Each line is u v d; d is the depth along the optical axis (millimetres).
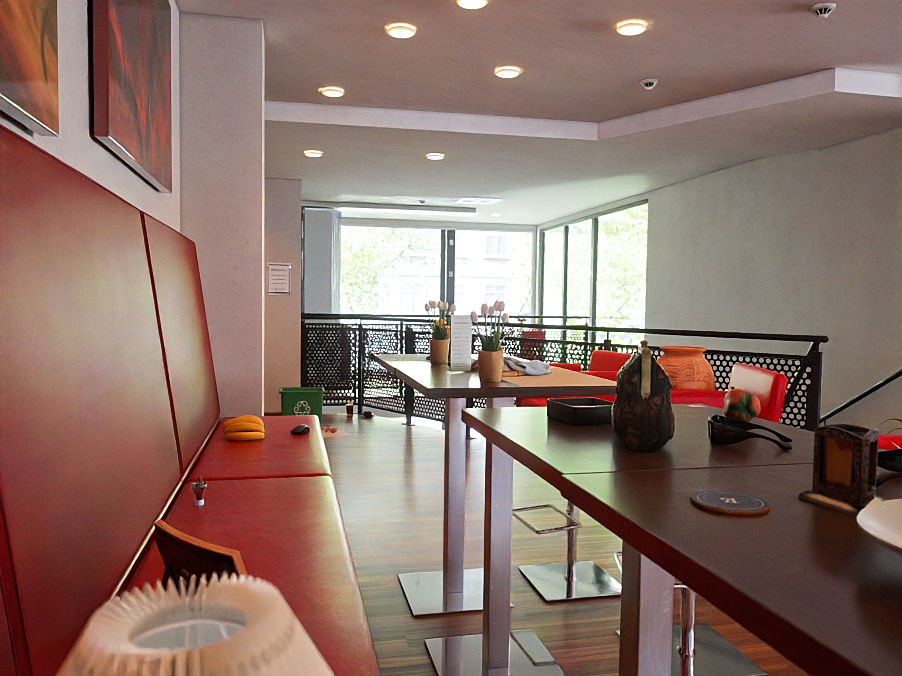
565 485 1027
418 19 3588
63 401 1232
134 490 1631
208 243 3623
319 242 9819
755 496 921
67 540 1163
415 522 4122
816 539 770
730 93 4733
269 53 4114
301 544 1684
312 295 9835
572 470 1073
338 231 10090
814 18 3508
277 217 7552
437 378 2336
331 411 9399
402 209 10032
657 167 6656
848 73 4245
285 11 3511
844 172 5530
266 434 3044
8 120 1401
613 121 5467
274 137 5642
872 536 647
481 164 6629
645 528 800
